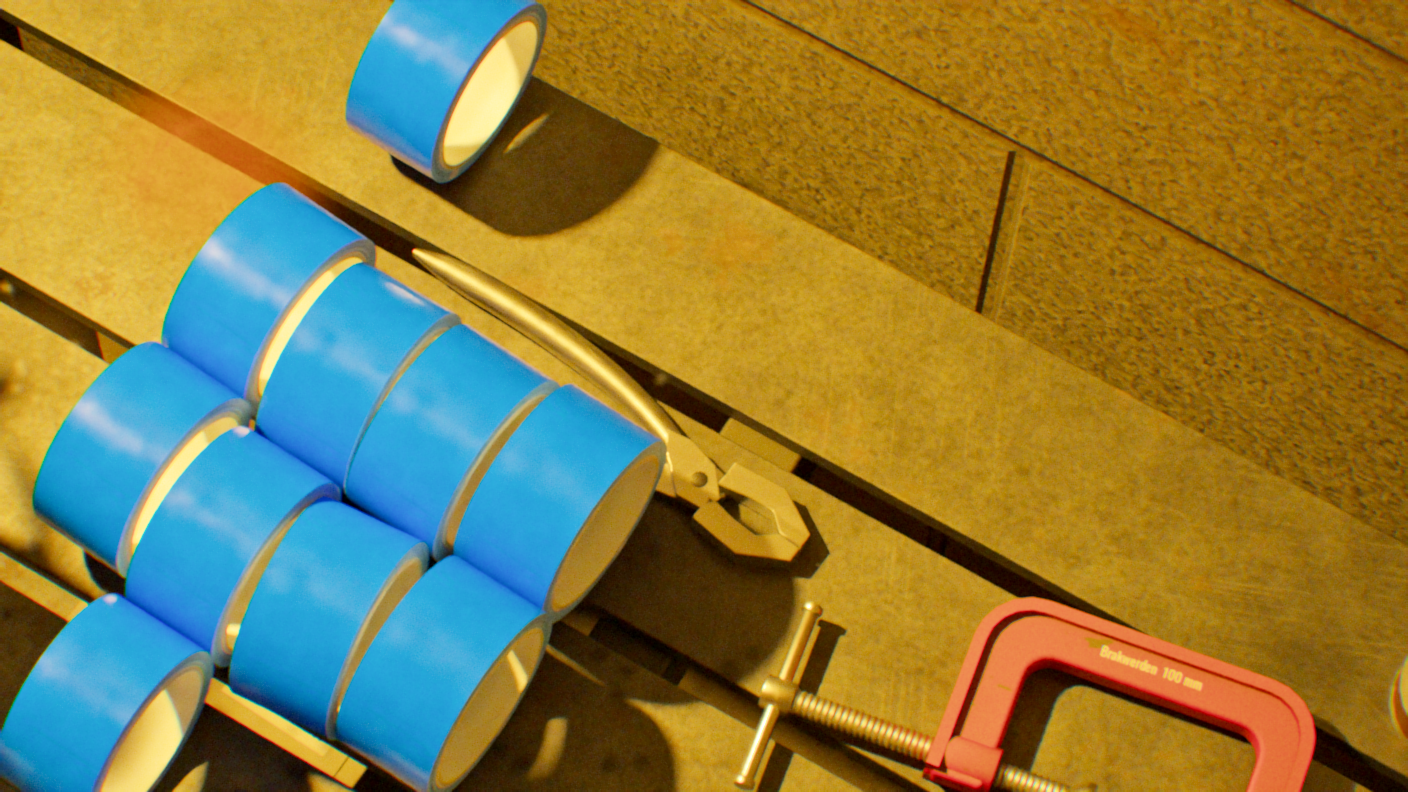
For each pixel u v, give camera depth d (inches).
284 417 67.10
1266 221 67.83
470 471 66.21
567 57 77.52
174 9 73.72
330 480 66.92
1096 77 66.94
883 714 68.10
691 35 73.86
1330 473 74.45
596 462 65.91
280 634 64.84
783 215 72.14
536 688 68.17
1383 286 67.45
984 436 70.36
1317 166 65.34
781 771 67.62
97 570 68.91
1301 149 65.17
